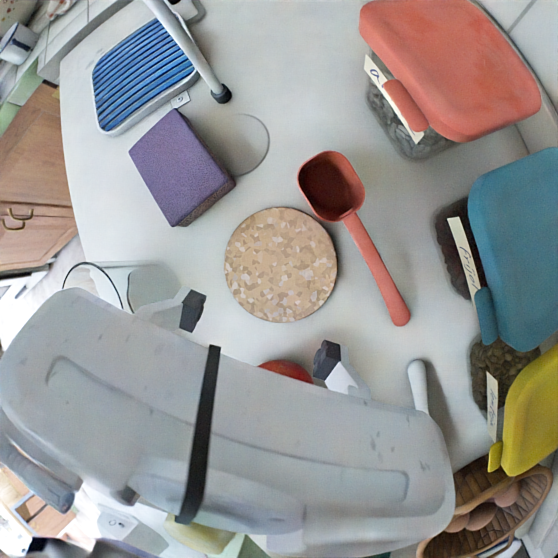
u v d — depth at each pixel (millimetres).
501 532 165
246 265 242
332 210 226
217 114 240
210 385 94
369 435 100
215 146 243
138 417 79
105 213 270
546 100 127
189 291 157
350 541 52
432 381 231
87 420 67
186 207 223
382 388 240
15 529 932
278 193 239
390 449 96
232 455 81
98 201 271
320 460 86
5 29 208
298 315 239
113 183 266
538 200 103
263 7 218
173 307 141
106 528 383
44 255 1157
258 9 219
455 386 227
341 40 211
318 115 225
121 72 236
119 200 266
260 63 228
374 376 240
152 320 126
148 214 261
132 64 233
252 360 257
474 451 227
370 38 114
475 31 95
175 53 237
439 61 105
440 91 107
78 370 82
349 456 89
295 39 219
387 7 102
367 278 233
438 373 229
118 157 262
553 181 99
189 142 217
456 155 207
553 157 94
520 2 77
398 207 223
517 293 109
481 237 117
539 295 108
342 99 220
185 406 88
